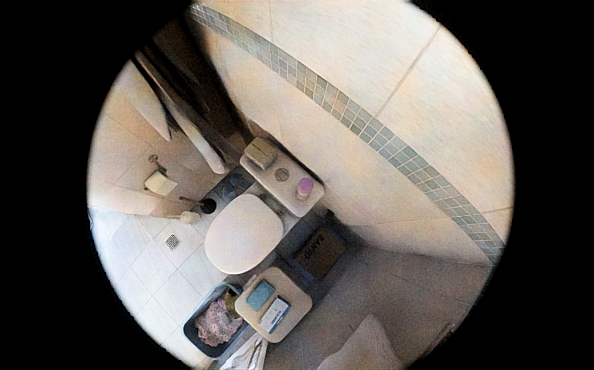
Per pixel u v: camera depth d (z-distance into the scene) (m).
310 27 0.259
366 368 0.341
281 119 0.609
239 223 1.062
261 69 0.454
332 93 0.346
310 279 1.433
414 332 0.404
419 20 0.155
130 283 1.331
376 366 0.323
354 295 0.794
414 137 0.285
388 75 0.237
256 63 0.447
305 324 0.944
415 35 0.173
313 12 0.234
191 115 0.667
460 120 0.208
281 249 1.476
